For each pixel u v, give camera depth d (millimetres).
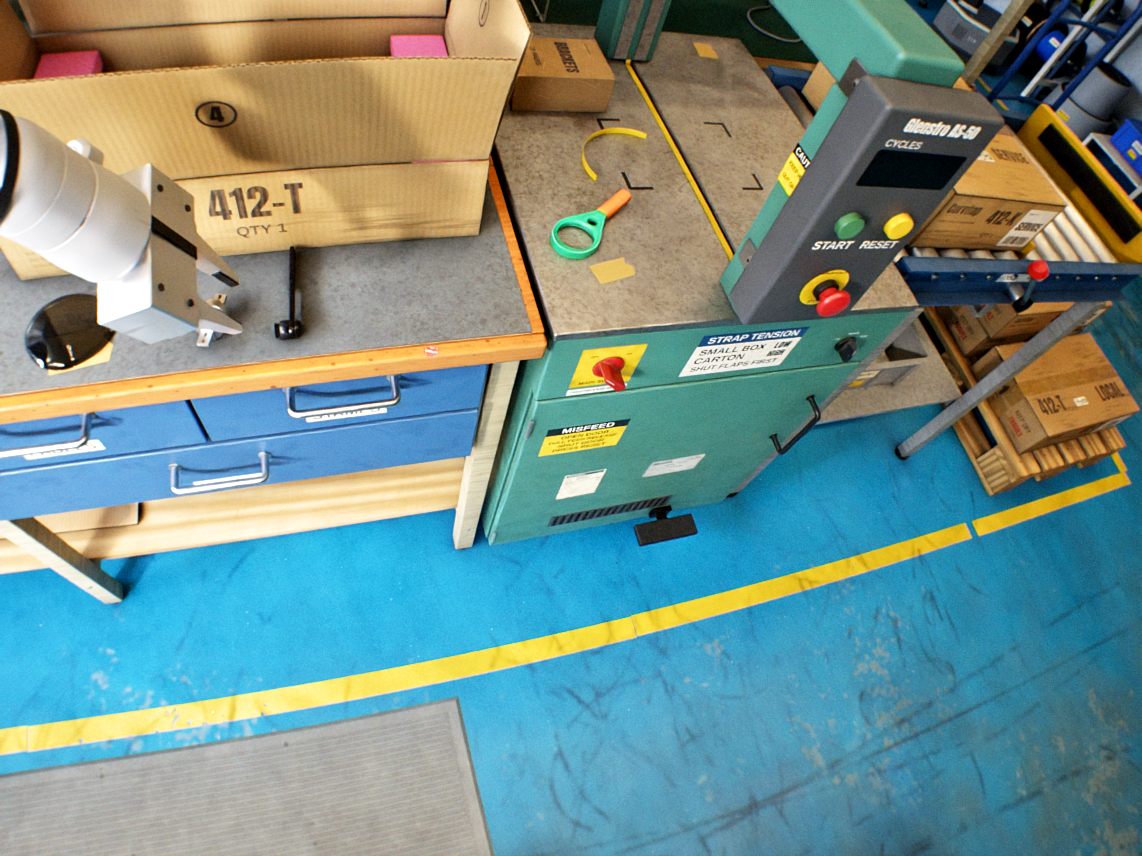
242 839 1091
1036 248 1145
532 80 899
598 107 969
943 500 1820
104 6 680
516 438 1000
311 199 676
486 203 829
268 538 1393
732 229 901
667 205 897
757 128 1050
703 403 1014
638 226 863
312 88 529
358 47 835
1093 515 1924
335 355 676
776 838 1282
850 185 568
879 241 660
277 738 1196
